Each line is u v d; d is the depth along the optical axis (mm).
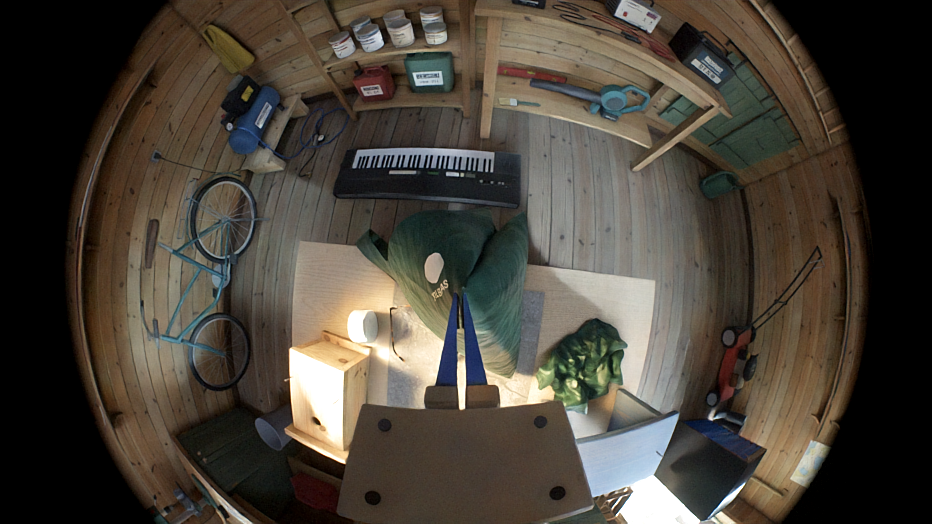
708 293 1149
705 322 1132
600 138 1239
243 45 459
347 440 380
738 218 1192
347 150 1165
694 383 1095
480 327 223
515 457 68
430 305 250
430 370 502
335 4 487
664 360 1122
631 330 505
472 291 206
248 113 800
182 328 674
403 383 500
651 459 275
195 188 722
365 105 1148
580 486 52
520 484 57
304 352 385
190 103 402
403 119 1260
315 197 1228
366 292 520
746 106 416
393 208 1212
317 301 519
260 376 1140
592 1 412
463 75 887
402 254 290
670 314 1146
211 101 570
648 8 269
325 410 364
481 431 79
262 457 729
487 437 77
